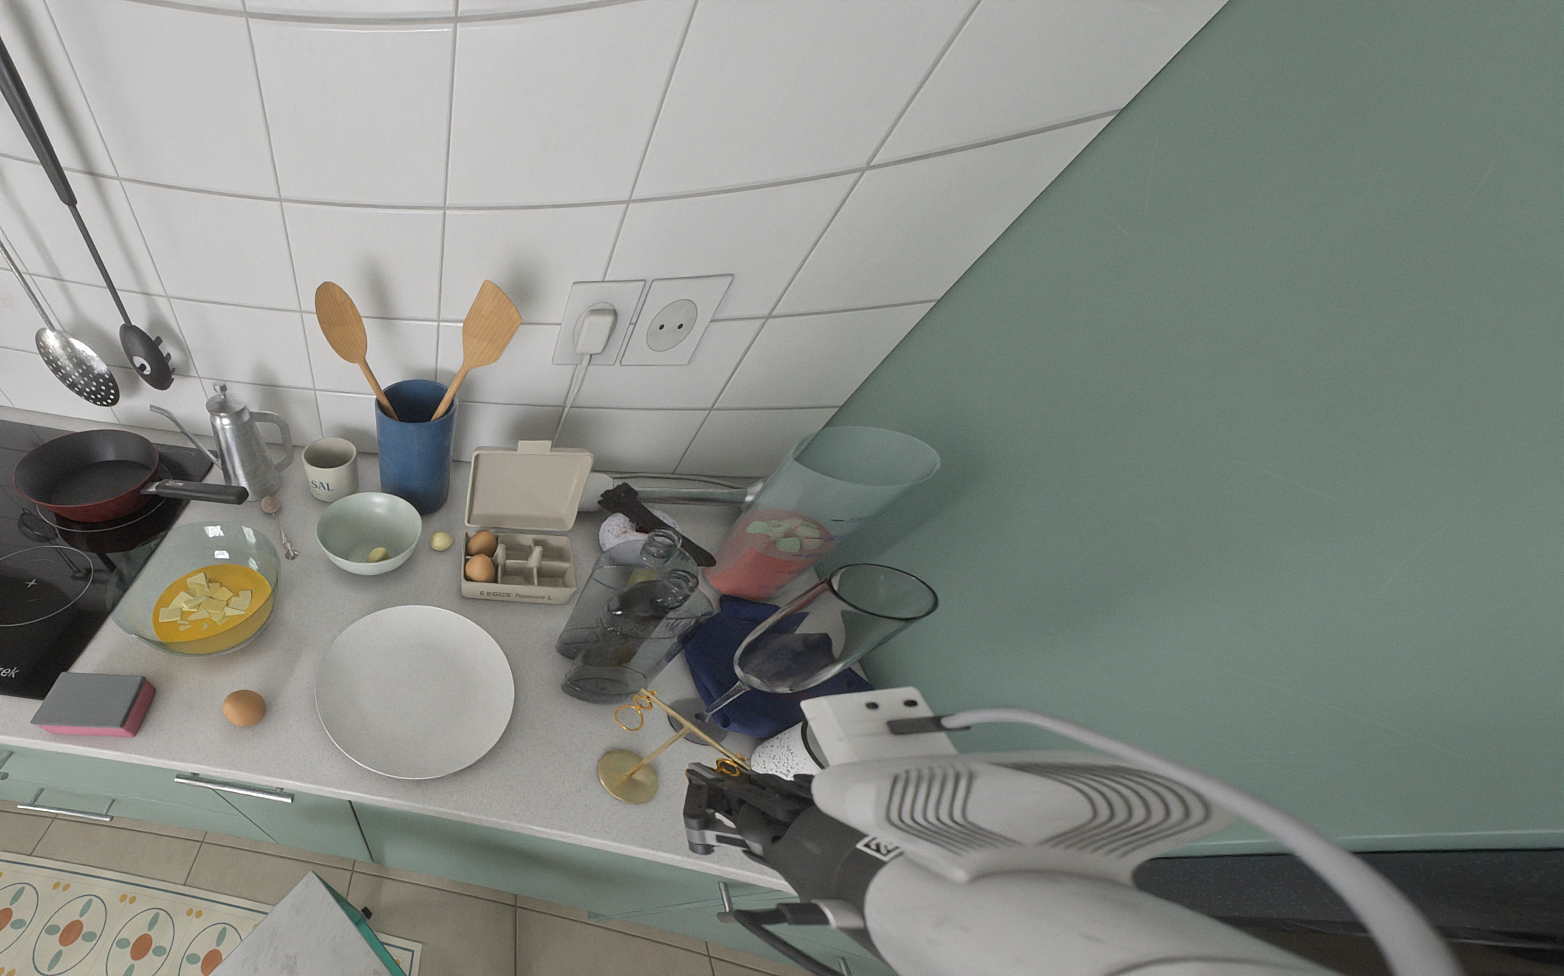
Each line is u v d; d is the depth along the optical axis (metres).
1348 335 0.356
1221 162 0.425
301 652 0.578
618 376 0.656
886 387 0.600
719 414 0.677
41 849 1.317
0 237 0.685
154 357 0.689
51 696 0.512
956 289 0.559
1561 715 0.293
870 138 0.495
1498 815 0.298
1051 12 0.457
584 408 0.695
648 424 0.700
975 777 0.199
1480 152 0.349
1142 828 0.194
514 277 0.590
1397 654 0.319
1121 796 0.193
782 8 0.453
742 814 0.302
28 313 0.755
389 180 0.547
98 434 0.779
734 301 0.582
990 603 0.455
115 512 0.706
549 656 0.565
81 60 0.545
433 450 0.628
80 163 0.603
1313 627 0.336
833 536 0.507
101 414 0.869
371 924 1.184
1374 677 0.322
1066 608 0.414
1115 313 0.441
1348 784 0.322
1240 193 0.411
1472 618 0.309
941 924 0.199
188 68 0.527
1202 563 0.369
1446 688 0.309
